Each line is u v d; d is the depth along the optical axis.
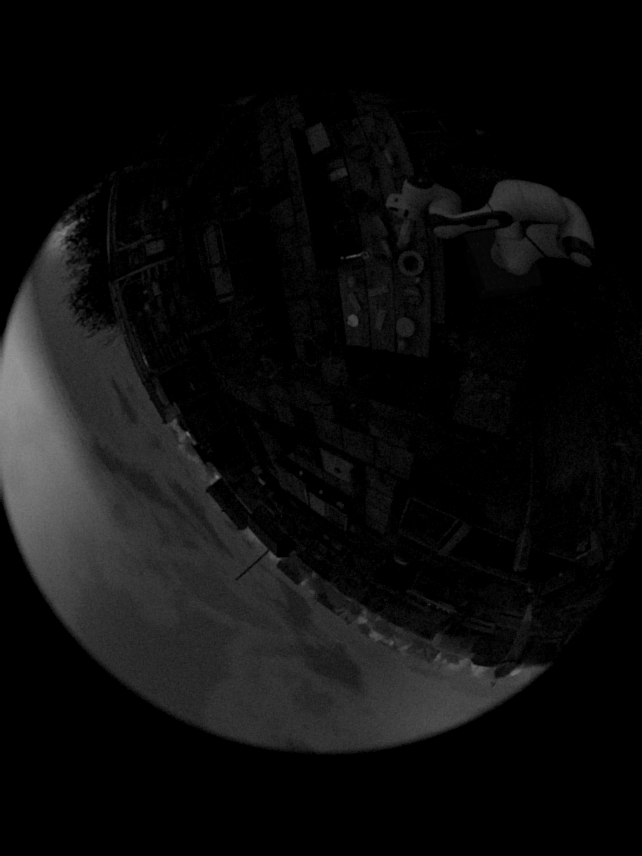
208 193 1.771
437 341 1.544
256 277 2.270
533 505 1.329
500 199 0.122
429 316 0.824
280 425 4.679
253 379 4.352
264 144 0.766
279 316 2.691
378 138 0.253
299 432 4.217
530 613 0.861
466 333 1.320
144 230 2.888
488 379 1.372
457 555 2.417
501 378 1.279
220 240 1.645
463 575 3.053
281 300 2.481
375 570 4.484
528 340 0.950
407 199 0.300
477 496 2.010
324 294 2.019
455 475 2.135
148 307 4.966
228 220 1.496
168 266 4.106
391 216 0.604
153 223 3.050
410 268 0.736
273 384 3.860
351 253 0.859
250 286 2.266
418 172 0.406
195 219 2.433
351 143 0.332
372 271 0.864
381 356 1.834
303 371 3.033
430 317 0.826
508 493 1.615
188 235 2.928
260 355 3.611
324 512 4.888
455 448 1.968
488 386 1.402
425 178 0.207
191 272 3.764
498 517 1.794
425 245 0.618
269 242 1.966
